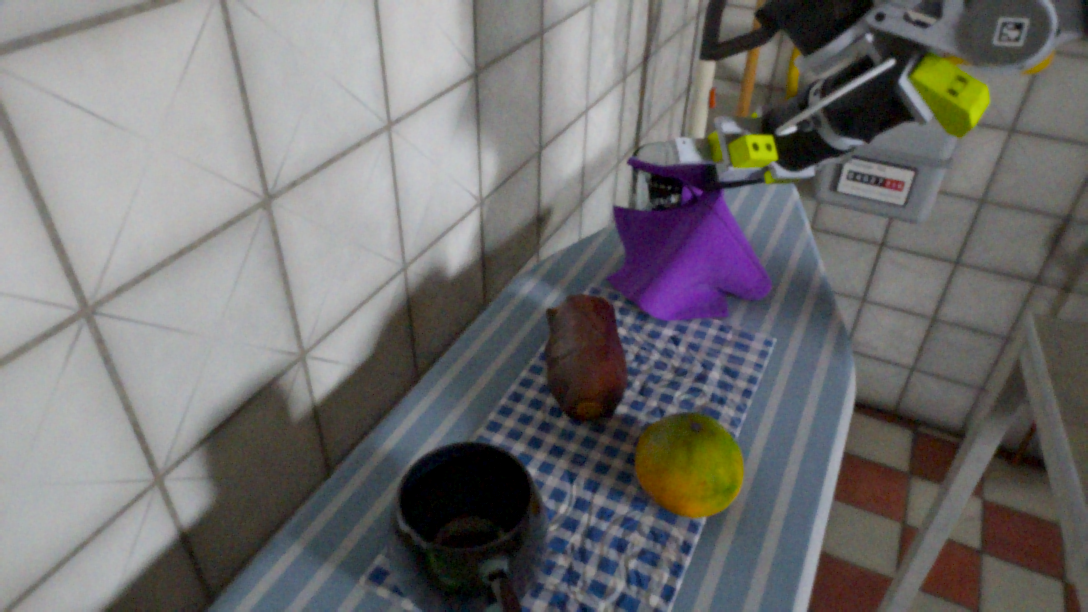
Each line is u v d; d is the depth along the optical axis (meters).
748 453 0.613
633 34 1.169
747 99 1.450
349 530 0.547
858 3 0.514
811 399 0.665
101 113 0.418
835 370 0.697
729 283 0.744
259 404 0.610
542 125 0.958
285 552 0.531
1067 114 1.370
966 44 0.478
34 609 0.470
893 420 1.858
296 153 0.567
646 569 0.524
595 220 1.257
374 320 0.730
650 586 0.513
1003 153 1.452
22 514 0.444
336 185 0.621
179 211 0.485
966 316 1.656
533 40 0.870
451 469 0.521
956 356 1.716
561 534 0.545
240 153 0.518
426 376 0.684
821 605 1.455
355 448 0.765
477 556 0.434
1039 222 1.488
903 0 0.481
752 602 0.507
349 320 0.692
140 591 0.548
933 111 0.518
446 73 0.722
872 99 0.518
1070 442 0.606
